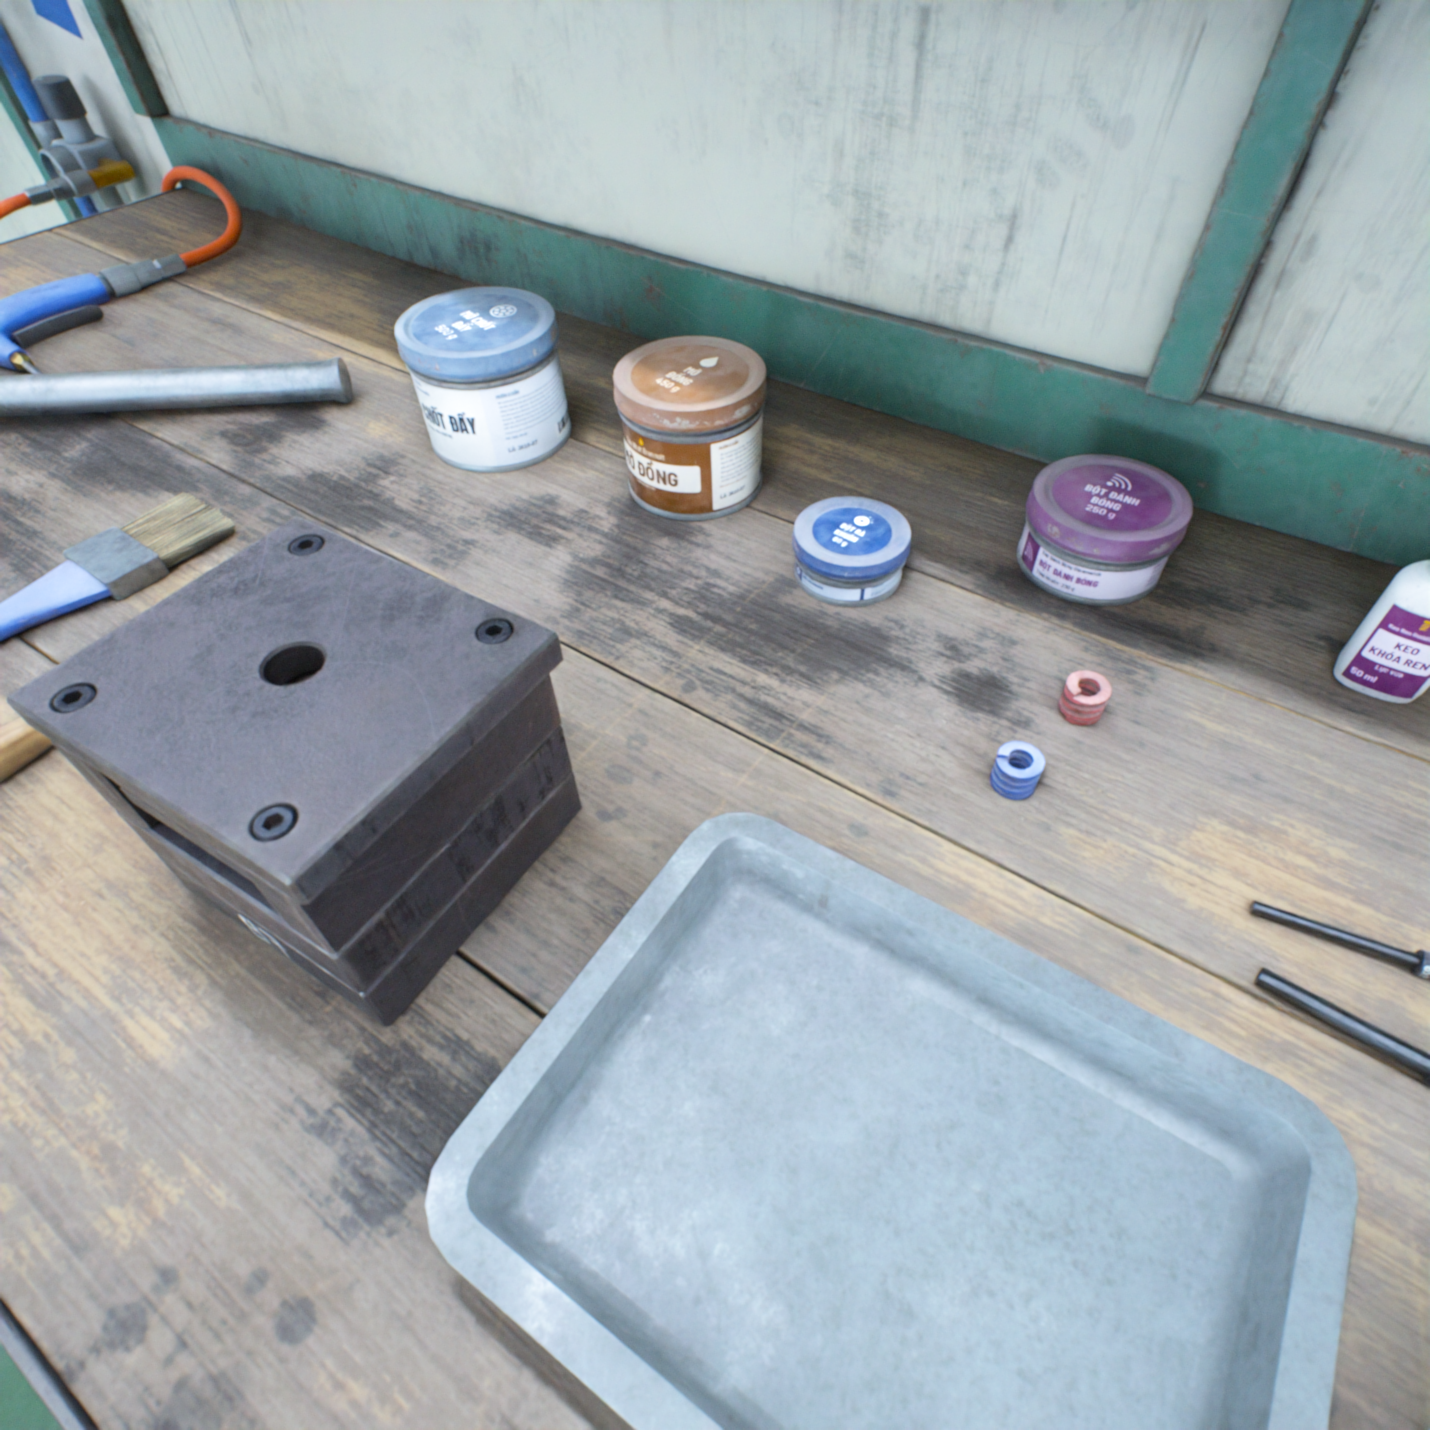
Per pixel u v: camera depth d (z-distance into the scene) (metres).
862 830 0.423
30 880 0.417
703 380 0.557
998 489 0.607
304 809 0.285
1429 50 0.410
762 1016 0.361
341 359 0.693
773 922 0.389
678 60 0.607
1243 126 0.444
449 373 0.579
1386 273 0.464
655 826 0.427
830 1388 0.282
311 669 0.348
